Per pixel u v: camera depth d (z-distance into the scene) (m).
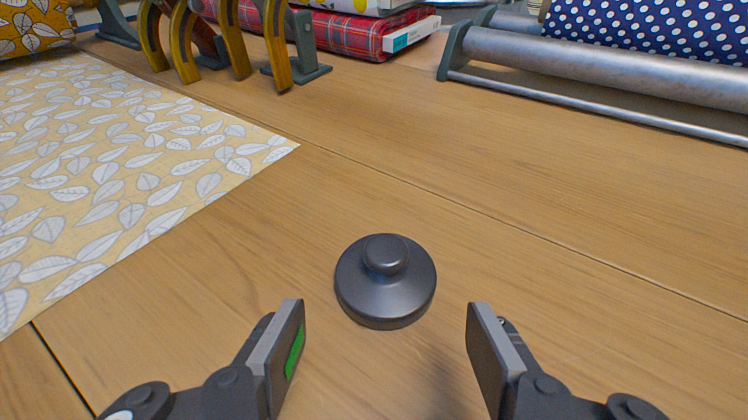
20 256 0.201
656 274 0.189
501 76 0.413
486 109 0.346
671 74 0.297
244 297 0.179
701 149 0.286
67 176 0.262
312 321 0.169
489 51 0.375
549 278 0.187
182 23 0.368
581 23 0.332
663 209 0.229
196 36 0.409
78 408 0.140
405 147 0.291
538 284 0.184
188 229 0.218
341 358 0.155
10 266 0.196
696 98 0.297
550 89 0.383
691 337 0.161
